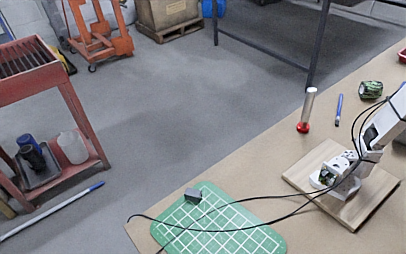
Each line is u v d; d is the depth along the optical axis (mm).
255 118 2173
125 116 2304
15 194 1555
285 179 639
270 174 658
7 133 2248
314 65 2182
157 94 2504
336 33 3139
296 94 2362
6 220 1657
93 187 1759
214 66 2794
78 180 1842
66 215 1653
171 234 562
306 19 3475
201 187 641
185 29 3505
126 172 1864
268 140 739
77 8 2722
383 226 546
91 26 3228
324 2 1870
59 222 1622
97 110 2391
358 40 2984
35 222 1633
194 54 3007
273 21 3499
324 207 574
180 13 3267
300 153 699
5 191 1817
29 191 1662
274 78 2563
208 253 529
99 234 1550
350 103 828
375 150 522
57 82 1384
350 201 578
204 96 2433
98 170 1894
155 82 2652
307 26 3325
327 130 751
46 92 2655
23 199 1603
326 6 1872
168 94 2492
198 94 2461
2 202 1572
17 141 1736
